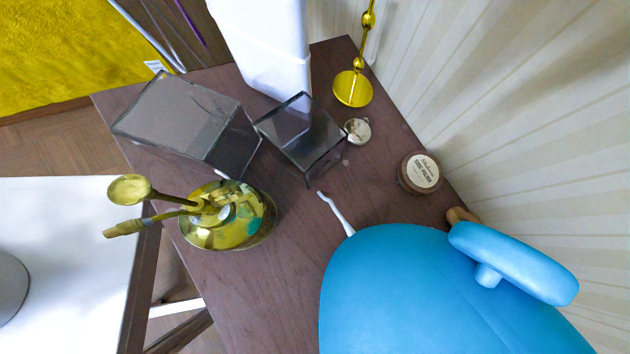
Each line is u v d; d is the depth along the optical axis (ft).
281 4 0.539
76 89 1.796
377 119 1.058
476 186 0.938
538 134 0.643
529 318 0.250
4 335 0.947
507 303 0.260
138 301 1.135
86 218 1.114
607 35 0.458
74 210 1.112
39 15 1.378
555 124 0.598
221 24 0.675
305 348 0.718
